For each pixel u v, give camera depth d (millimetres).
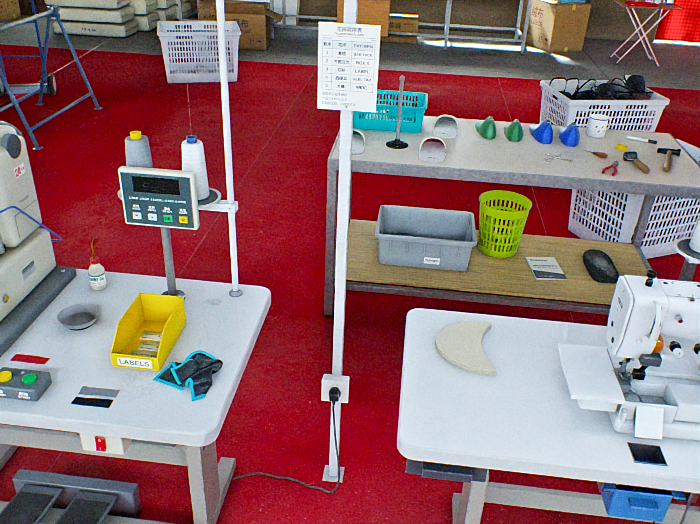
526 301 3026
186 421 1480
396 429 2545
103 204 4168
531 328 1841
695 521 1944
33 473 2140
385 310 3250
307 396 2689
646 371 1544
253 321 1822
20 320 1737
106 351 1686
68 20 8317
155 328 1772
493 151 2947
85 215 4027
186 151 1710
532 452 1436
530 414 1540
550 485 2333
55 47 7795
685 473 1400
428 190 4543
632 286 1410
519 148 2993
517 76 7384
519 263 3299
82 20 8277
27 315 1758
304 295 3341
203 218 4049
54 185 4392
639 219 3475
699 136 5771
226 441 2459
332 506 2221
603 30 9335
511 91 6826
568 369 1538
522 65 7851
